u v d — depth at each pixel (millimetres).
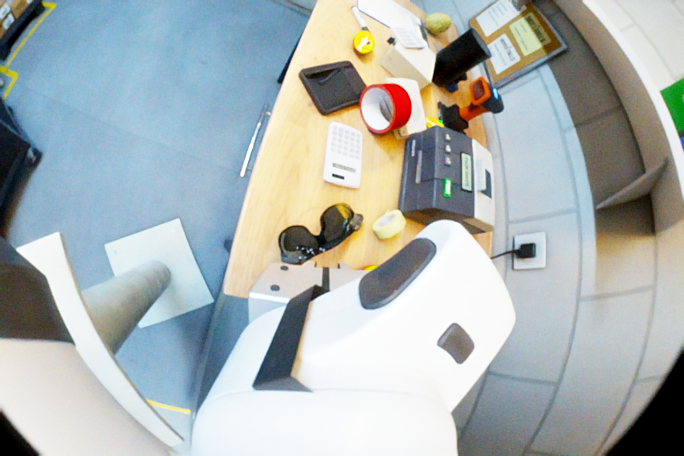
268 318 77
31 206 536
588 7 159
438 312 54
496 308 58
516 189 466
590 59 277
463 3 804
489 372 309
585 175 290
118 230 812
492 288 60
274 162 345
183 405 631
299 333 53
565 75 360
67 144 738
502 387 254
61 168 697
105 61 923
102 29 924
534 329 277
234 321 476
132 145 944
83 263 660
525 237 393
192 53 1219
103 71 910
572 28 318
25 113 564
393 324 52
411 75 515
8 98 459
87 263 673
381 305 57
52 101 697
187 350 787
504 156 526
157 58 1102
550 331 240
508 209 472
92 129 836
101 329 211
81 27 831
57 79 723
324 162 384
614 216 198
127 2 1040
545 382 173
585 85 301
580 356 139
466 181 365
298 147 370
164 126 1052
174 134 1070
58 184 671
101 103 884
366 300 62
